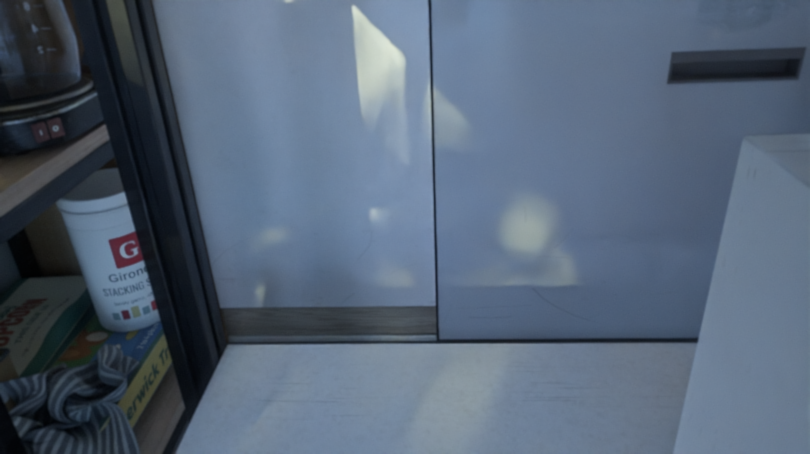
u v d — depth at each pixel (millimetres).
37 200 561
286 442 538
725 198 871
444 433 538
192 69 822
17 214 535
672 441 519
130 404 746
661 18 764
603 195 878
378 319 1016
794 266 291
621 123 828
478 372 606
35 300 882
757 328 327
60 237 962
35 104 601
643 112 820
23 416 651
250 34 797
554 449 517
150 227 553
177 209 547
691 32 770
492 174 872
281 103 838
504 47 789
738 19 760
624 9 761
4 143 575
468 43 789
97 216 758
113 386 735
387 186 888
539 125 835
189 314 596
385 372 613
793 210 291
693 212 884
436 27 782
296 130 855
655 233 902
